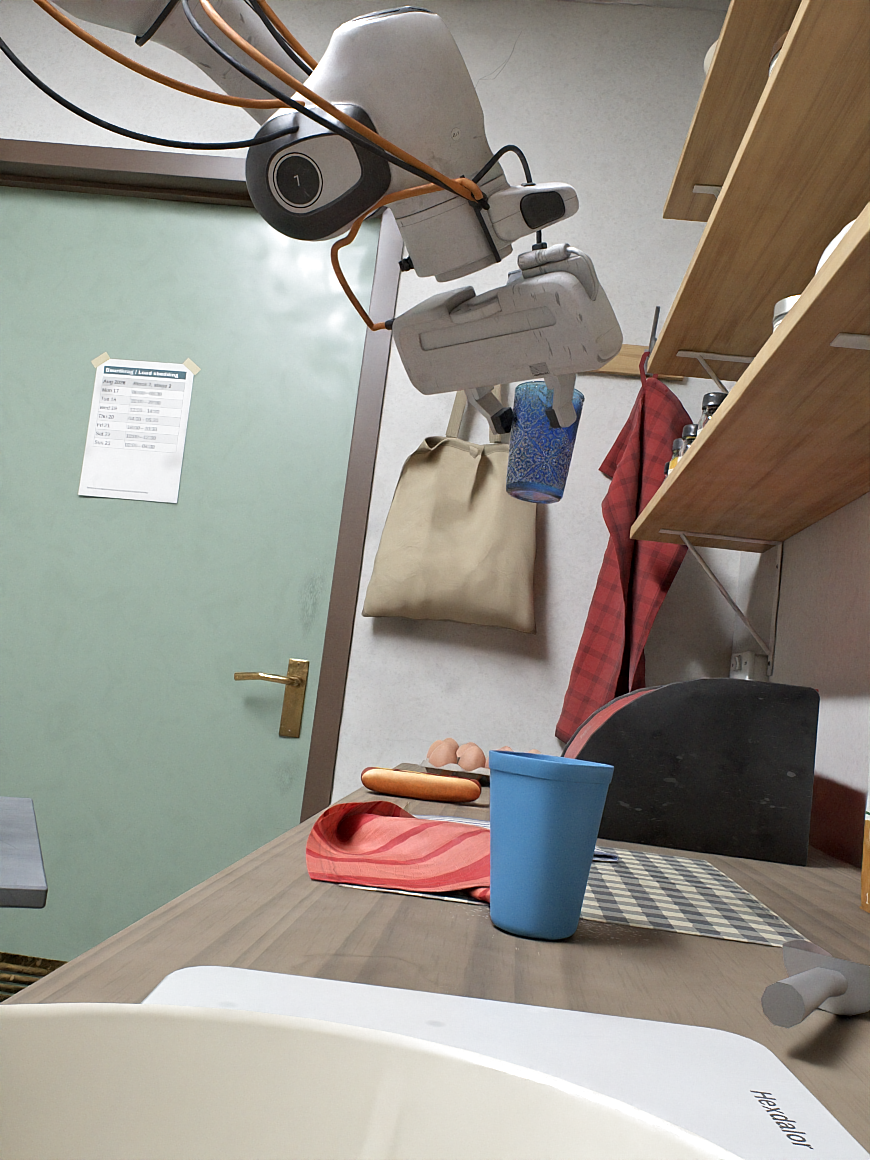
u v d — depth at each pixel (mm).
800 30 888
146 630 2087
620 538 1821
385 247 2057
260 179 735
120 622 2093
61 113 2148
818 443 1071
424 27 692
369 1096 166
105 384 2156
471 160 725
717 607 1933
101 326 2174
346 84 707
